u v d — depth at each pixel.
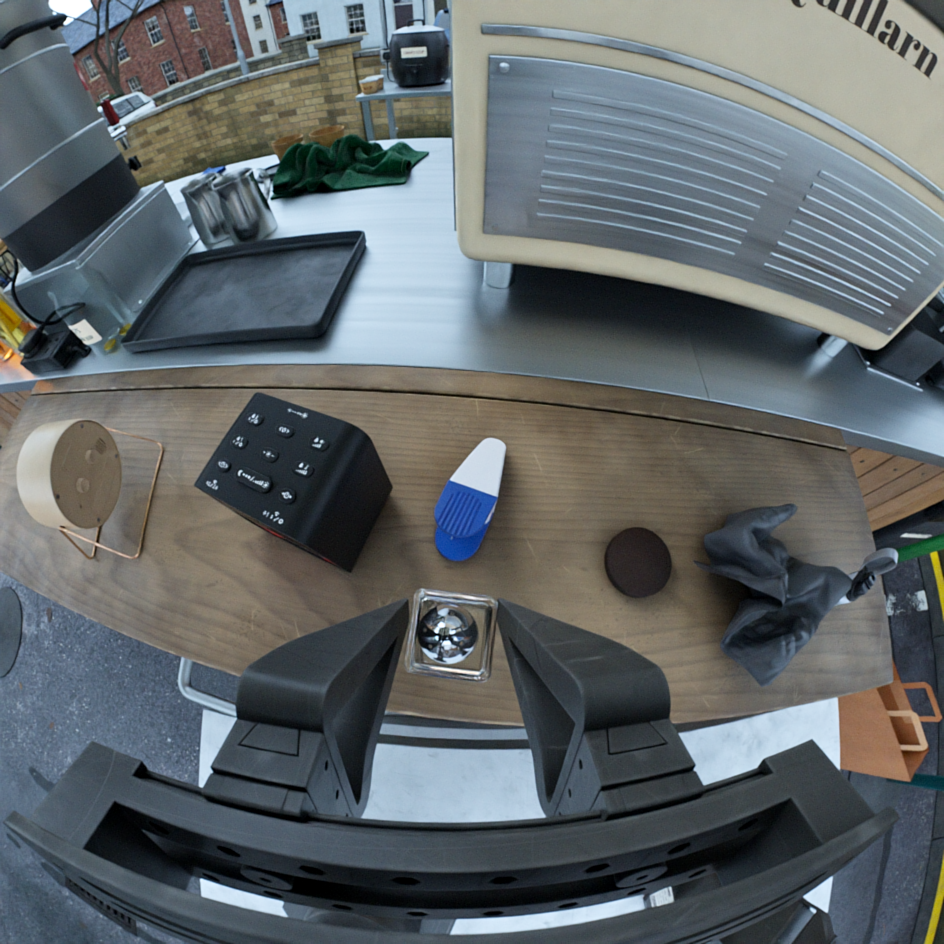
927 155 0.113
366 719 0.090
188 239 0.519
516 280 0.422
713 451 0.318
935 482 0.397
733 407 0.341
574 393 0.345
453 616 0.109
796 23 0.090
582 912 0.267
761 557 0.219
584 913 0.267
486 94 0.201
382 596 0.268
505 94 0.197
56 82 0.166
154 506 0.298
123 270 0.401
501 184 0.270
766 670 0.205
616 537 0.274
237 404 0.346
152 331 0.405
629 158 0.227
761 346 0.386
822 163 0.172
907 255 0.197
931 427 0.342
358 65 2.175
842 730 0.725
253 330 0.365
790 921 0.145
